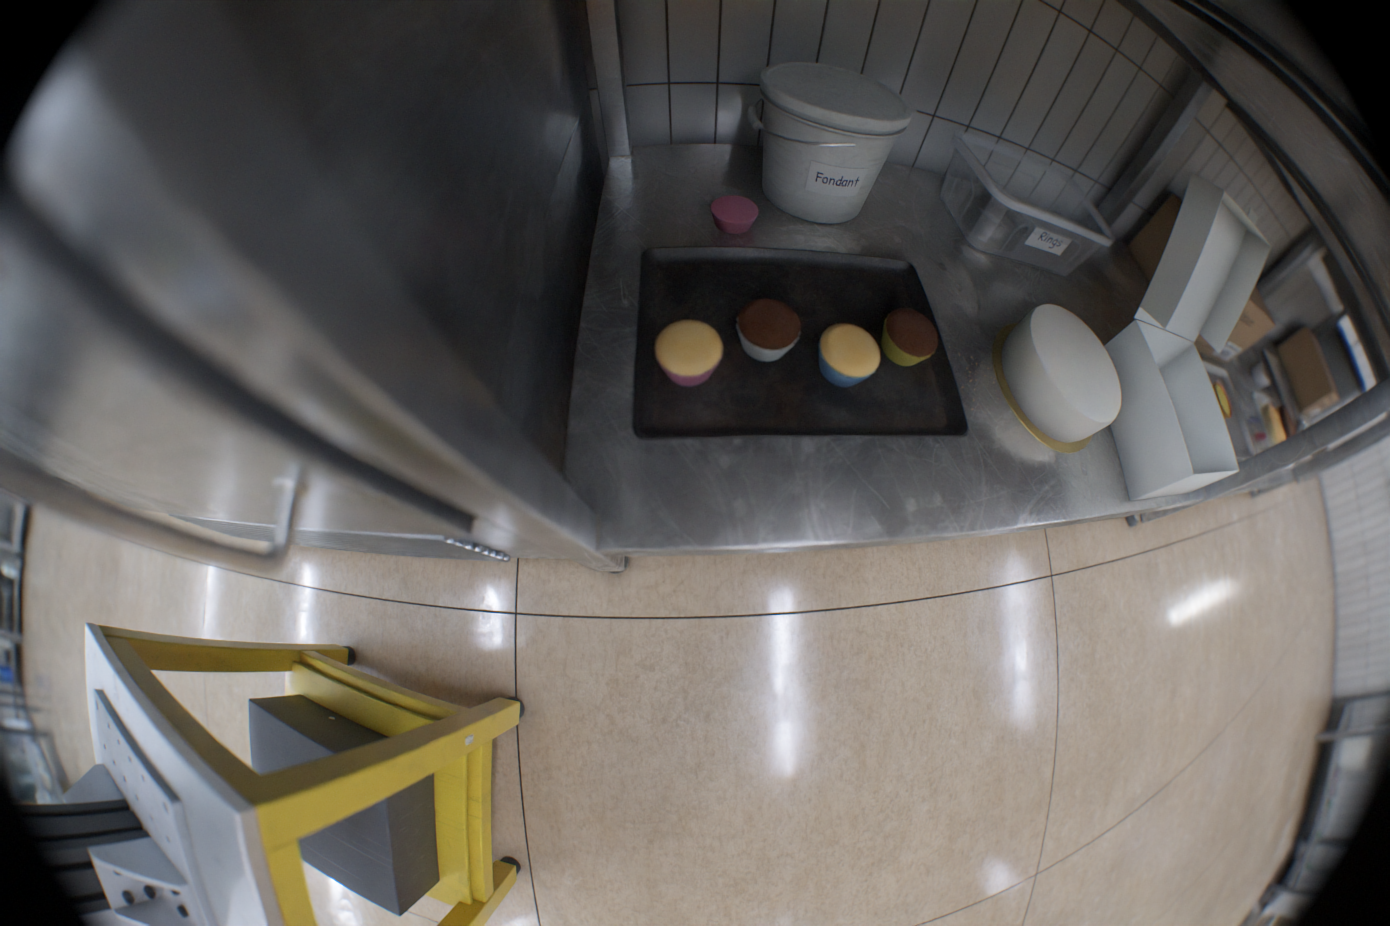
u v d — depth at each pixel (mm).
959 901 384
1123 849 346
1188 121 223
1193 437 381
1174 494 392
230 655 282
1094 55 257
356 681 402
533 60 276
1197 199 187
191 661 219
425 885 274
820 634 562
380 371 98
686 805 481
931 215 552
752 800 482
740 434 410
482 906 301
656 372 439
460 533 256
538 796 479
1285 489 613
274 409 105
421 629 555
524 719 518
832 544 388
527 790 481
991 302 492
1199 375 354
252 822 89
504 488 188
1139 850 329
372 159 129
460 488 175
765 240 513
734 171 569
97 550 520
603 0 323
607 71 434
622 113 508
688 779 494
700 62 463
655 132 591
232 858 68
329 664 408
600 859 446
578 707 527
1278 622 443
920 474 408
